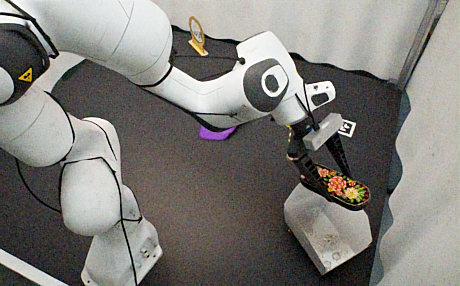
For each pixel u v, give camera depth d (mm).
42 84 1293
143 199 1042
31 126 523
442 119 724
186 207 1023
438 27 1073
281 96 617
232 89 605
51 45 413
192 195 1049
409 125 1047
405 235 762
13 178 1096
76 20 414
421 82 1181
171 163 1124
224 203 1030
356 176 1079
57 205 1033
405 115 1514
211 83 667
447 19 1002
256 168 1106
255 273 898
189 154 1146
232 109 621
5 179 1094
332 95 661
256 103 592
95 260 843
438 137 732
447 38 993
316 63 1519
